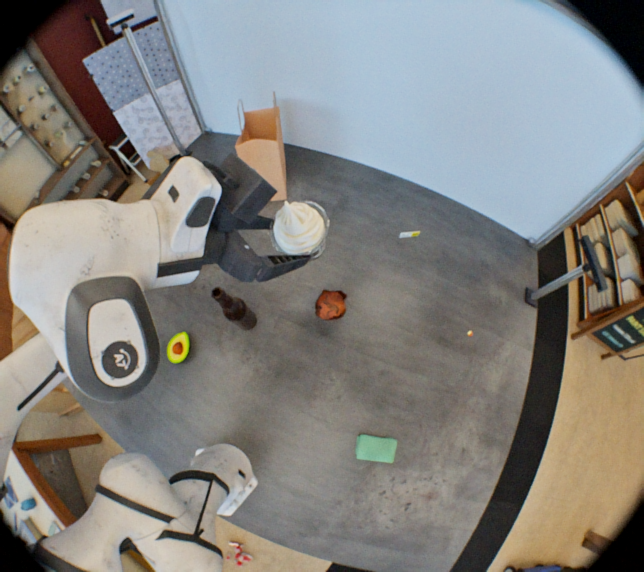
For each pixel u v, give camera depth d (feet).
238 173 0.731
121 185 5.995
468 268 2.432
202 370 2.089
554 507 2.965
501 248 2.532
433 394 2.004
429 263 2.448
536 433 3.781
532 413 3.961
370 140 2.563
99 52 2.389
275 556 3.126
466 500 1.606
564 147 1.360
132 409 1.924
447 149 2.198
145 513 0.662
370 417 1.954
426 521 1.564
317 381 2.068
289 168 2.912
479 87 1.420
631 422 3.333
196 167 0.610
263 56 1.909
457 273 2.411
